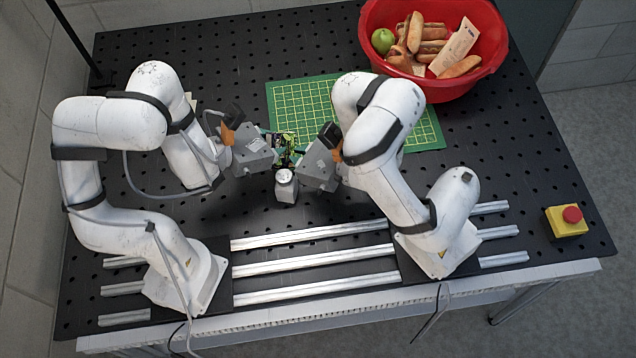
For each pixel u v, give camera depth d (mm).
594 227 1065
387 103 694
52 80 1358
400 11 1347
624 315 1762
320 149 1018
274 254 1056
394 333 1755
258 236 1058
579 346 1712
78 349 967
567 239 1043
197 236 1083
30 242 1130
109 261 1039
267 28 1419
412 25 1243
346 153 687
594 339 1722
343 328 1770
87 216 758
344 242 1065
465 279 1017
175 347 1519
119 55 1382
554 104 2269
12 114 1135
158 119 692
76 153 698
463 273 994
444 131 1210
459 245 947
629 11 1881
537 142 1185
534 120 1219
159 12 1538
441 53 1244
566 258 1031
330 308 995
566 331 1740
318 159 1001
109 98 697
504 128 1209
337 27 1412
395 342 1739
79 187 736
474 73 1119
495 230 1048
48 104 1315
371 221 1067
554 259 1030
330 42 1382
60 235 1274
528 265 1025
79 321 993
